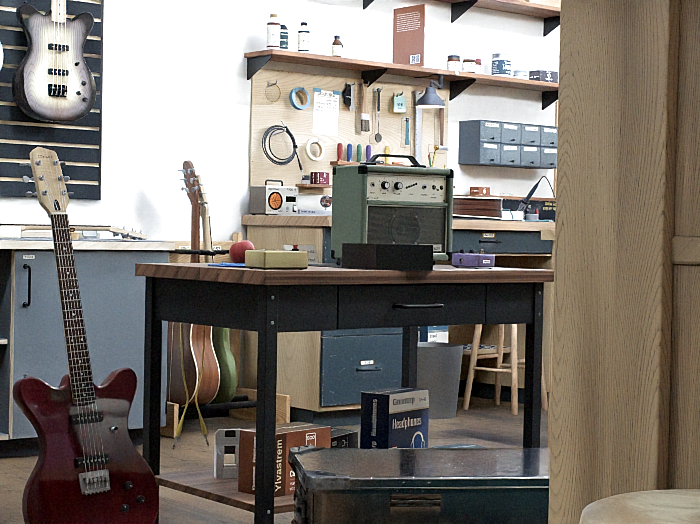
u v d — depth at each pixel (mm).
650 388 1630
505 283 3868
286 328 3398
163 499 4432
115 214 6035
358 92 6843
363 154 6875
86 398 3339
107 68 5989
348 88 6781
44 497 3235
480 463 3110
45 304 5181
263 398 3360
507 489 2932
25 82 5599
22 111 5631
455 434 5989
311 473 2924
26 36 5620
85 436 3311
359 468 3012
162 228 6185
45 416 3277
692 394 1613
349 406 6137
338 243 4131
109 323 5352
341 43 6665
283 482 3526
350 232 4077
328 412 6128
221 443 3764
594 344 1695
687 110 1619
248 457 3545
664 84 1615
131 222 6085
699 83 1606
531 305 3936
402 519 2916
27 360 5142
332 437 3866
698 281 1607
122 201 6054
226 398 5965
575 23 1720
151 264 3721
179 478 3744
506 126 7289
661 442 1626
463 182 7328
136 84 6080
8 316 5128
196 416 6310
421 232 4155
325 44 6726
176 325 5911
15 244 5077
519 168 7588
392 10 6985
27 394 3260
